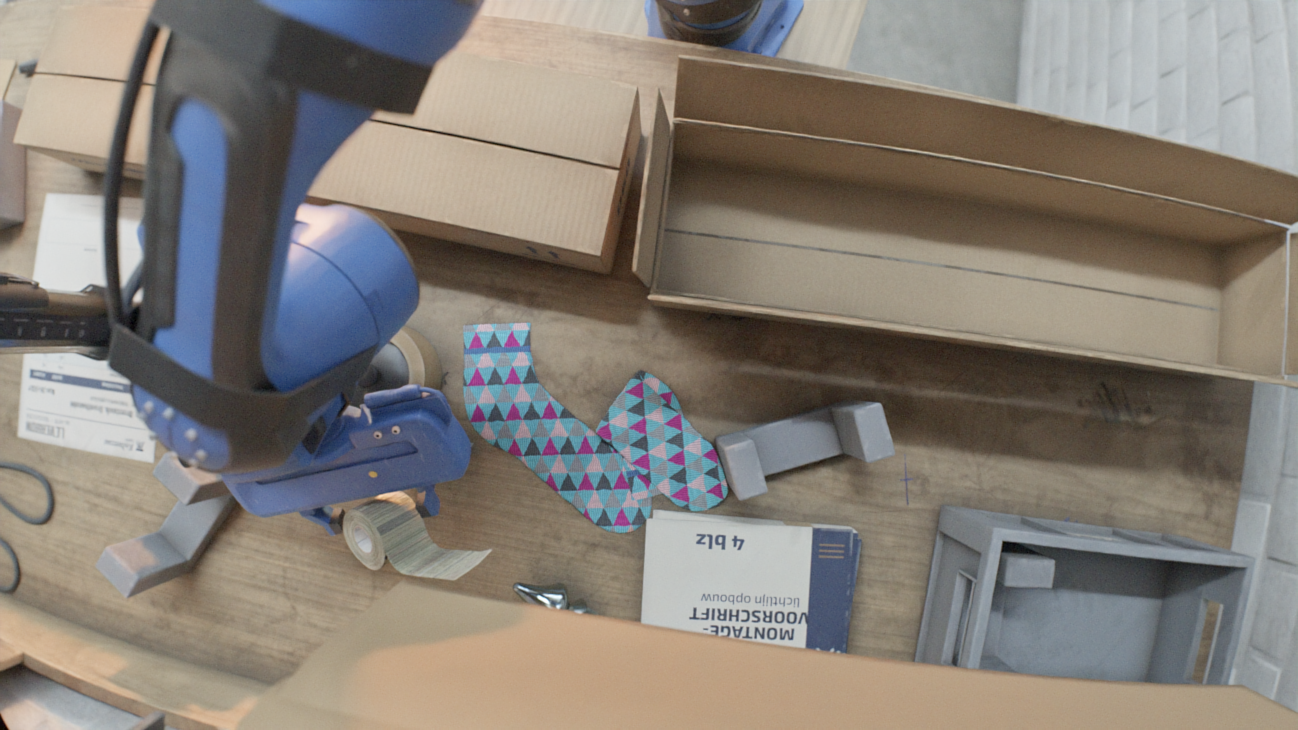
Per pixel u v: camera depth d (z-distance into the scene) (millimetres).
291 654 664
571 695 292
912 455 676
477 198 572
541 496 672
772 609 640
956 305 674
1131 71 1127
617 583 670
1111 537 641
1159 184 564
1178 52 991
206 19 194
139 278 292
